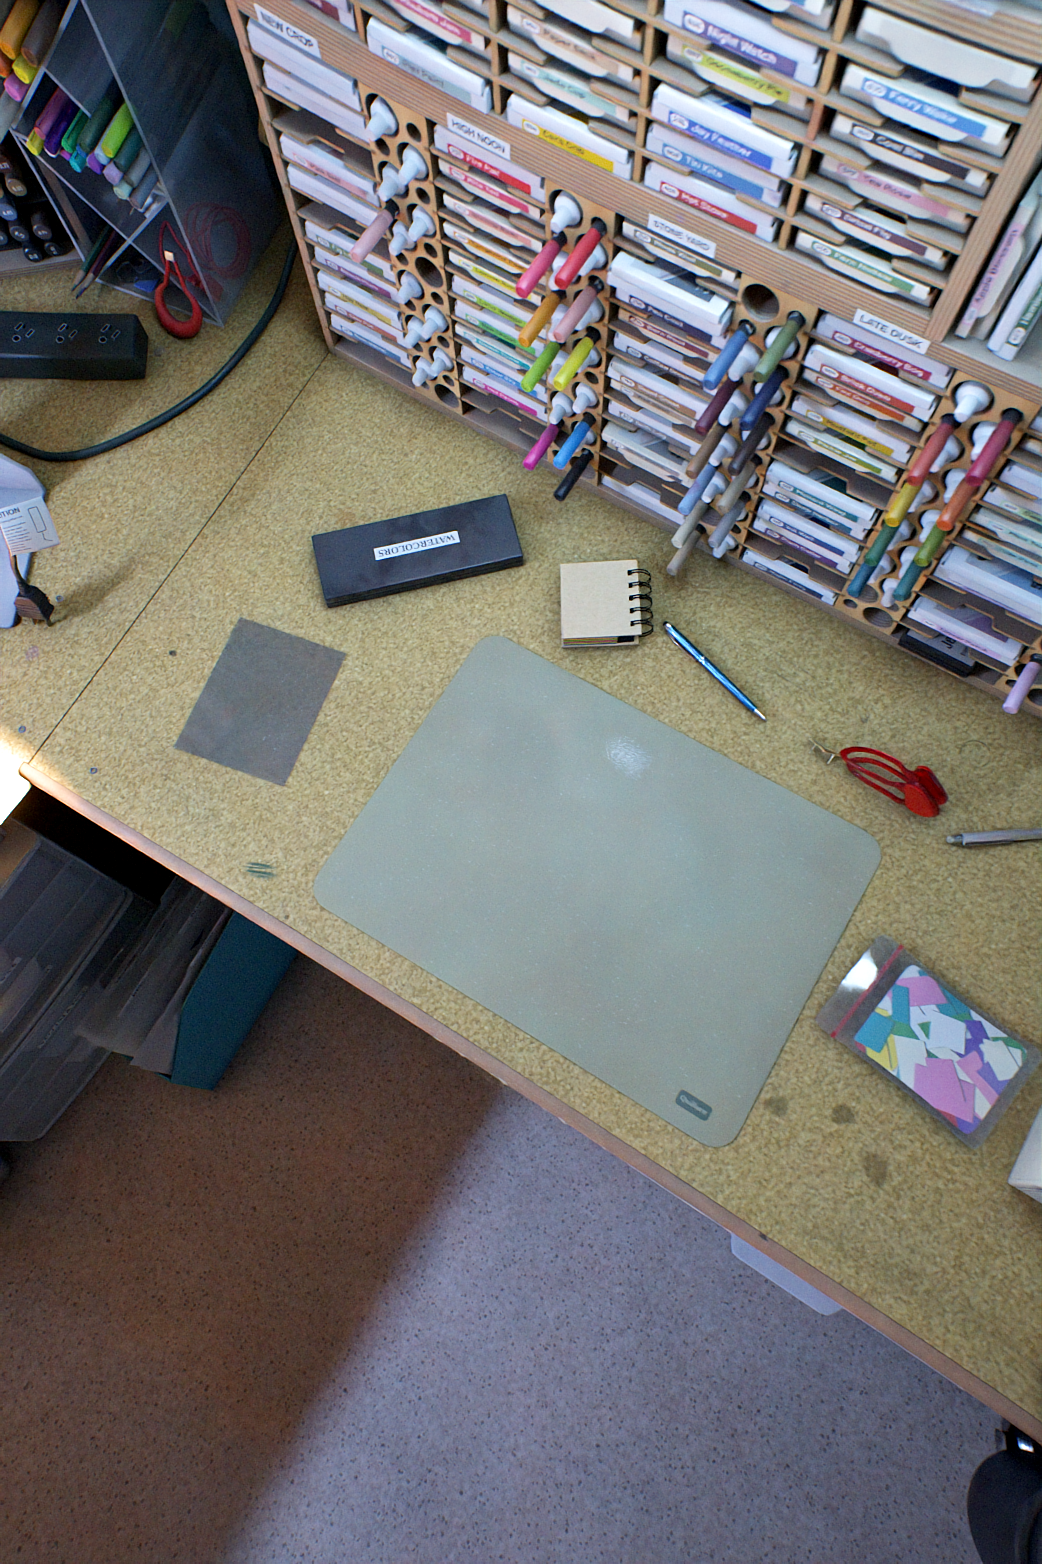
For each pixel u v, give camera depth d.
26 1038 1.360
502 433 1.031
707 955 0.881
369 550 0.987
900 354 0.699
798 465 0.837
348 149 0.841
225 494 1.029
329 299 1.005
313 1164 1.560
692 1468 1.437
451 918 0.894
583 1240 1.522
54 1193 1.556
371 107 0.774
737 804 0.922
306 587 0.997
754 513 0.915
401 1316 1.496
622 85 0.660
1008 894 0.895
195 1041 1.433
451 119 0.741
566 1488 1.432
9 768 0.944
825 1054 0.856
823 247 0.662
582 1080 0.852
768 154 0.630
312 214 0.920
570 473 0.963
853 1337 1.481
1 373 1.061
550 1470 1.438
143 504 1.027
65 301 1.100
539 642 0.975
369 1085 1.593
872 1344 1.478
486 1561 1.411
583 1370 1.473
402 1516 1.427
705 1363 1.473
